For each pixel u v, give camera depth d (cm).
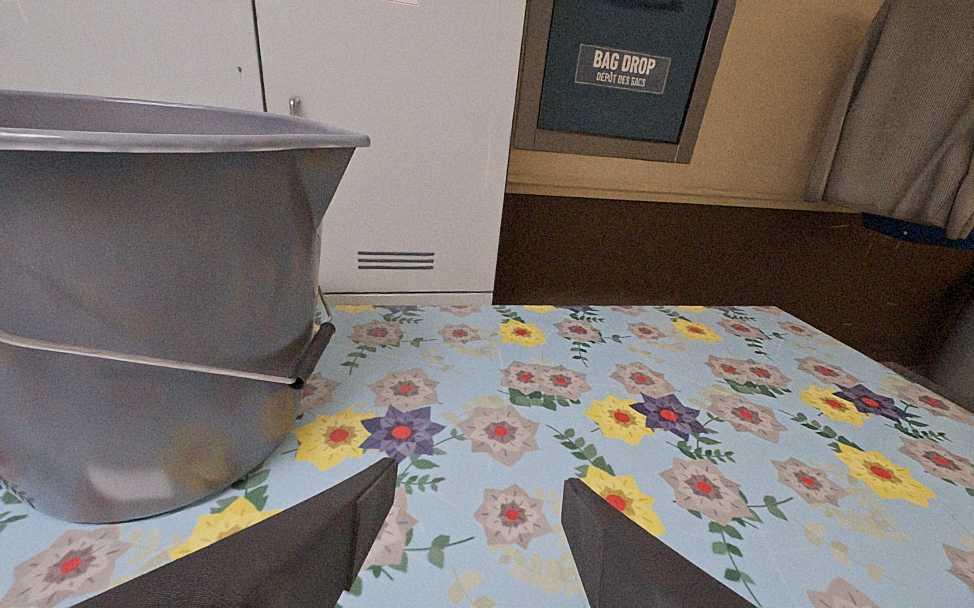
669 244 153.8
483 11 66.3
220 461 31.3
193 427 28.0
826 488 41.0
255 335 28.5
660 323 71.6
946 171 111.8
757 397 54.2
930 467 45.3
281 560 5.5
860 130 131.7
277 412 34.4
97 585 27.0
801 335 73.0
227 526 31.5
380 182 73.5
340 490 8.5
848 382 60.0
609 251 149.1
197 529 31.0
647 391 52.9
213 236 23.3
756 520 36.8
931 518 39.0
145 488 28.7
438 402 46.9
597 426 45.9
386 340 57.7
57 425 23.7
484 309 69.6
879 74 126.5
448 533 32.7
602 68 122.3
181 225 21.9
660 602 5.7
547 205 136.1
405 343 57.5
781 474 42.1
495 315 68.0
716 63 128.6
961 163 109.6
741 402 52.8
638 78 125.9
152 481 28.6
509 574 30.3
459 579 29.7
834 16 131.6
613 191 138.1
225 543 5.7
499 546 32.2
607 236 146.3
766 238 163.3
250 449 33.3
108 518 29.5
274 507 33.3
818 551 34.6
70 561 28.2
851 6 131.5
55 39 56.1
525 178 128.7
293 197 27.4
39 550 28.6
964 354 194.7
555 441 43.2
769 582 31.8
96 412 24.1
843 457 45.4
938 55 113.8
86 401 23.5
